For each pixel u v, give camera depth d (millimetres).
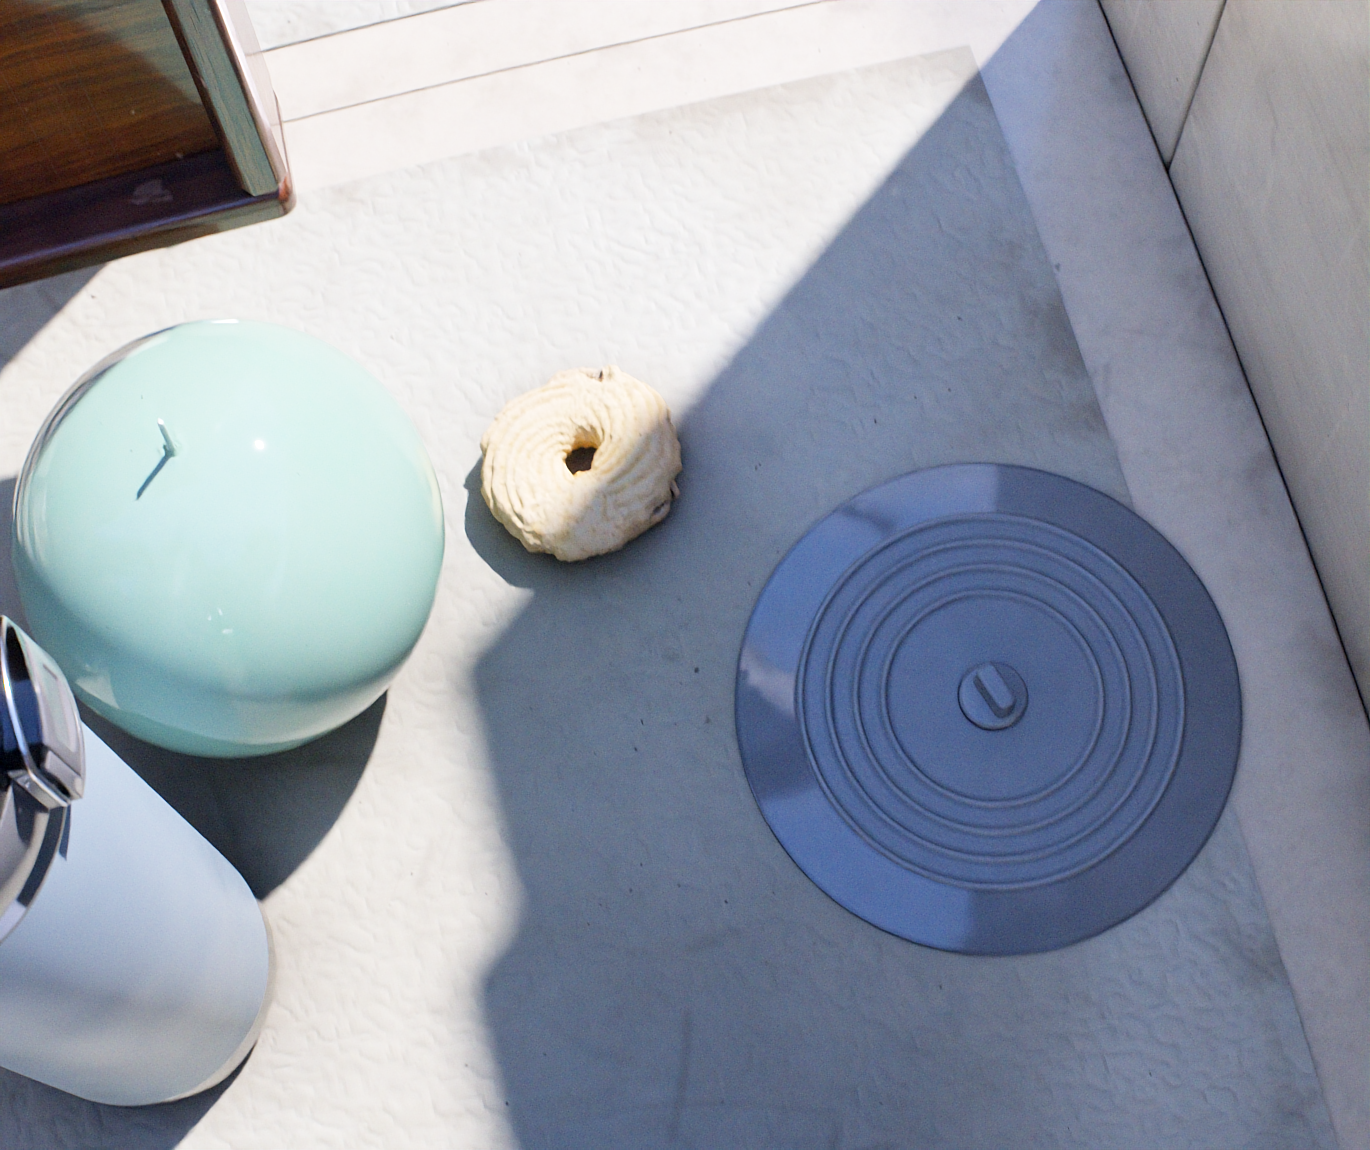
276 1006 581
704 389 646
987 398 644
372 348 652
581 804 601
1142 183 672
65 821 396
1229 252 636
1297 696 612
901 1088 573
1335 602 617
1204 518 632
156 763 606
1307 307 584
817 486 635
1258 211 603
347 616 527
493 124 681
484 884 593
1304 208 567
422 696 613
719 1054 576
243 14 514
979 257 661
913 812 595
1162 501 634
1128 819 594
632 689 613
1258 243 610
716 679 614
